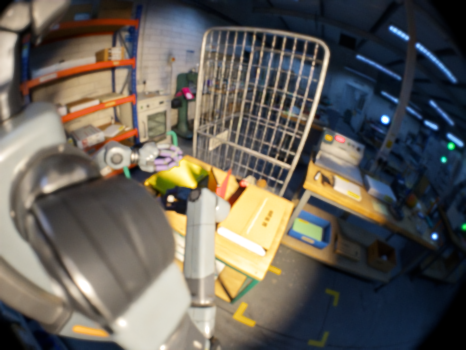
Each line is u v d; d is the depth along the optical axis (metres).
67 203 0.073
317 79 6.203
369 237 1.275
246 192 0.814
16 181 0.071
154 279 0.100
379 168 1.136
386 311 0.614
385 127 6.964
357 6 1.477
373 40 2.213
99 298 0.052
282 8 3.090
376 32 2.025
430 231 0.523
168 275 0.119
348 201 0.809
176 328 0.112
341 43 2.783
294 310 0.914
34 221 0.052
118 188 0.110
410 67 0.562
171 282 0.118
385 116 7.314
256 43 4.693
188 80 2.791
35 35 0.065
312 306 0.922
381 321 0.544
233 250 0.601
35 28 0.054
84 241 0.063
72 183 0.104
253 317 0.884
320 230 1.350
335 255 1.133
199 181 0.912
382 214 0.720
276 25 5.189
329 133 1.137
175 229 0.661
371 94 4.999
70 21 0.591
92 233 0.070
